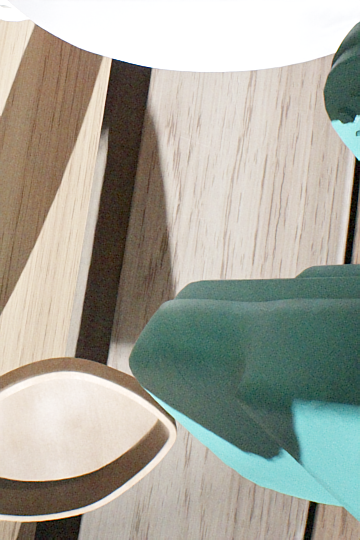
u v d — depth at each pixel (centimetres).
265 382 7.9
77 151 47.3
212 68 17.2
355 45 11.8
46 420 36.8
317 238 48.0
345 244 47.7
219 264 50.0
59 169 45.8
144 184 52.9
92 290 56.6
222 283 9.9
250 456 10.2
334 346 7.5
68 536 53.5
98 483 37.7
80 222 48.1
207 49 16.8
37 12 19.5
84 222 48.5
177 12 16.6
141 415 36.9
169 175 52.4
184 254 50.9
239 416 9.4
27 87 42.6
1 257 41.4
